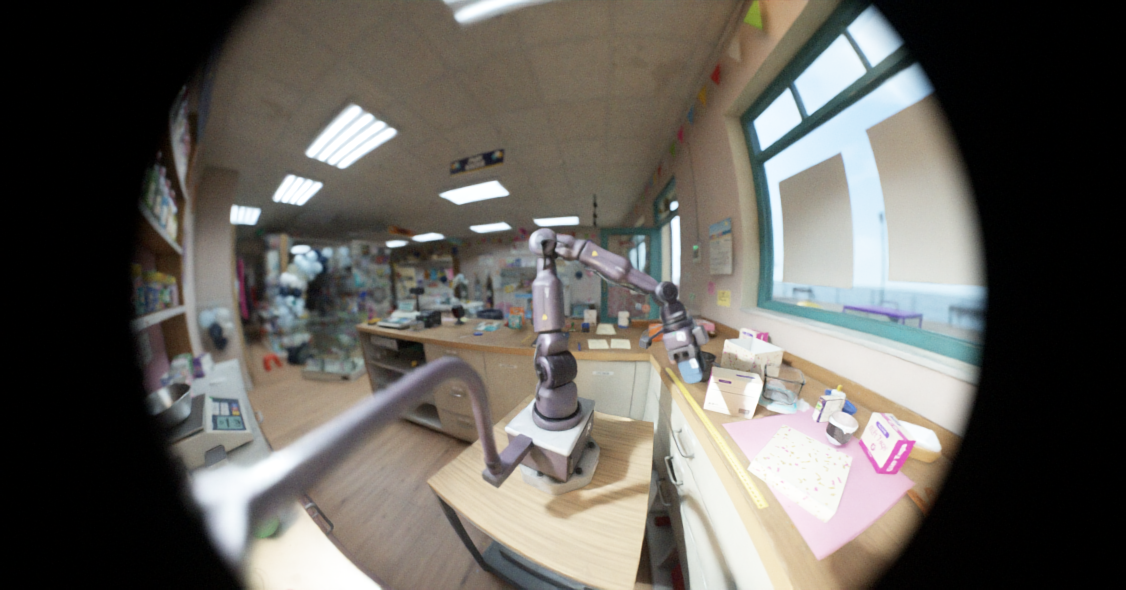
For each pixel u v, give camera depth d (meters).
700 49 0.651
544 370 0.410
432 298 5.366
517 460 0.325
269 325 1.852
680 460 0.467
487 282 6.774
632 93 1.206
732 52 0.474
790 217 0.653
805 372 0.460
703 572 0.171
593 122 1.639
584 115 1.542
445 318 1.759
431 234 5.863
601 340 1.135
